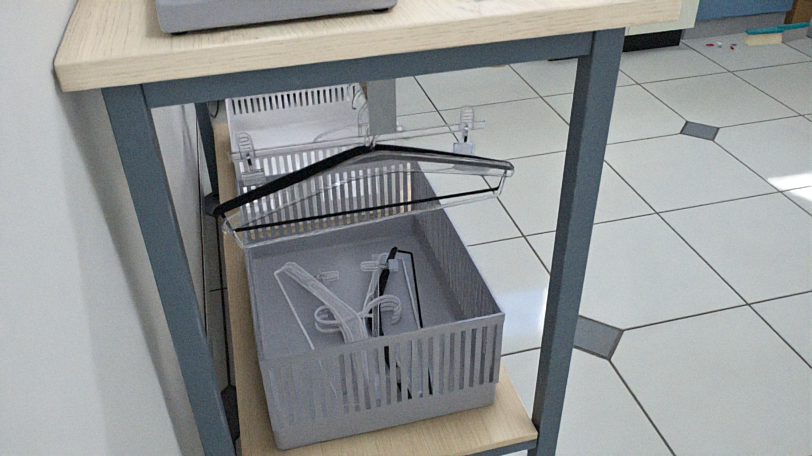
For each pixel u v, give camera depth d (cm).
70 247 57.1
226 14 63.4
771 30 297.1
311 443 109.5
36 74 55.5
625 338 157.9
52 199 54.3
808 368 149.4
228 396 146.4
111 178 78.4
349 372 102.9
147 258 93.6
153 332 88.9
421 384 119.2
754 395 143.8
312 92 269.2
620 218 196.4
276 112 195.7
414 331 101.5
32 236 48.1
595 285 173.1
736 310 164.6
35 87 54.7
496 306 106.3
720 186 208.8
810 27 303.7
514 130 240.5
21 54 52.4
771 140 231.1
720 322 161.4
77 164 64.0
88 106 72.6
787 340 156.4
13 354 41.2
